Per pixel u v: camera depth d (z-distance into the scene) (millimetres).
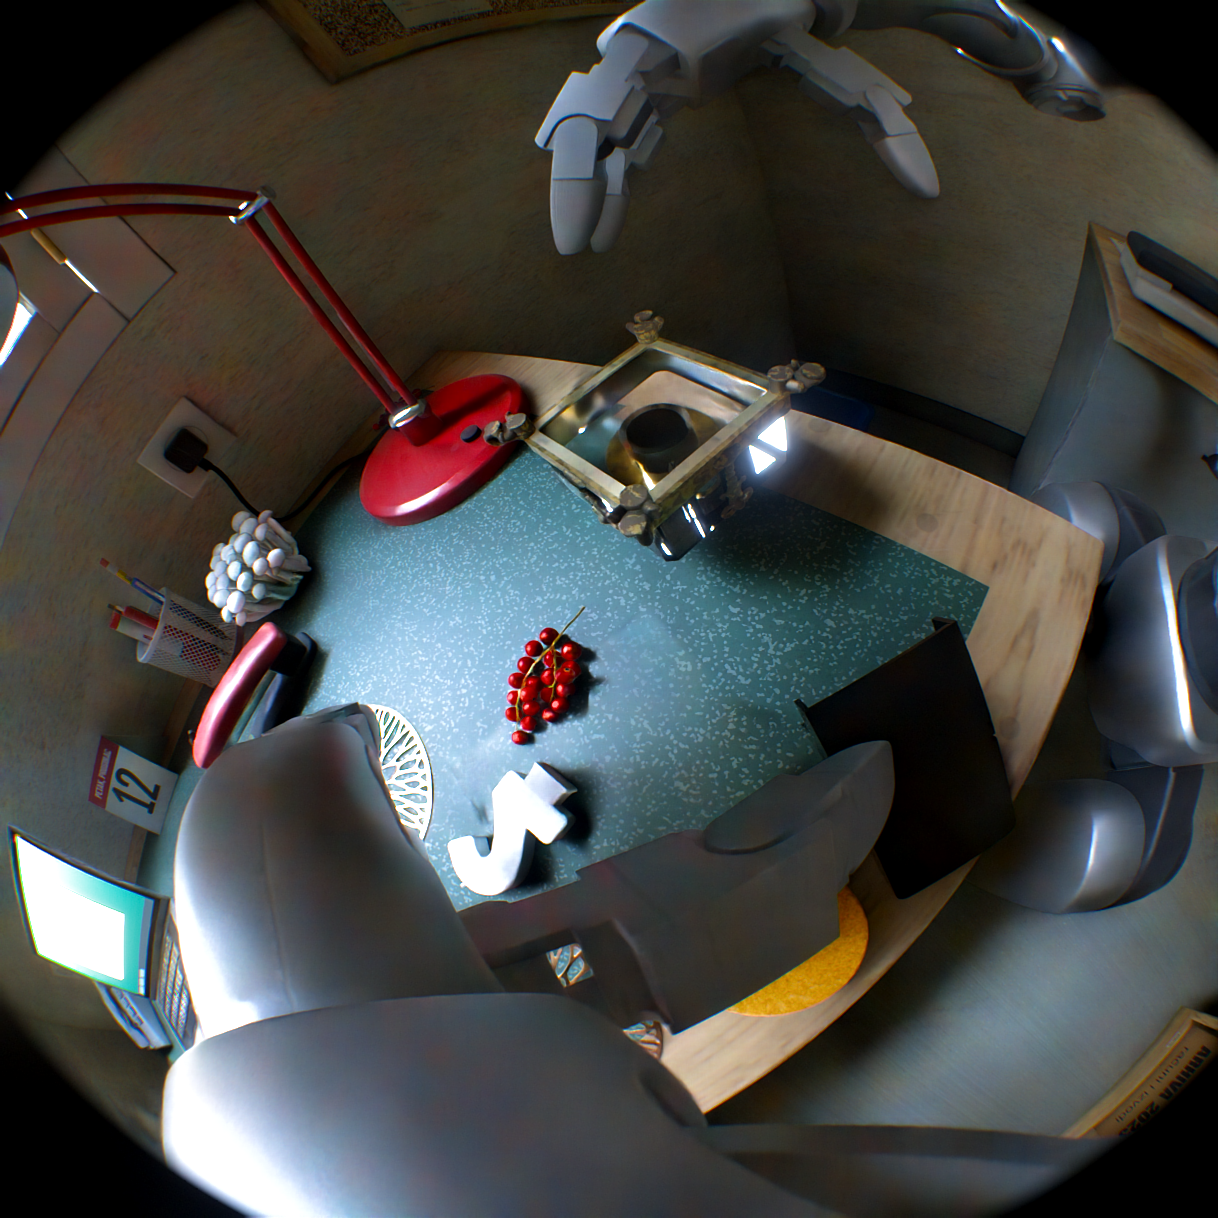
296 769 55
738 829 68
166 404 269
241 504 391
